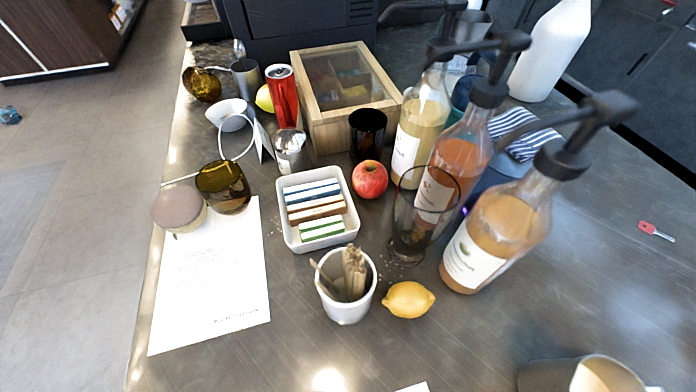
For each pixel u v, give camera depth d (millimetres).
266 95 643
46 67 2454
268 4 656
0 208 1669
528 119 633
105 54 2531
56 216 1624
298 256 453
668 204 501
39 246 1501
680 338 368
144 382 350
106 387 1099
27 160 1927
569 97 2256
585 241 459
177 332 385
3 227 1583
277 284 425
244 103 663
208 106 723
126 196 1707
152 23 3414
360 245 463
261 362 361
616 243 455
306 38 739
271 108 659
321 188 505
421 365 355
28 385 1108
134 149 1975
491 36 2986
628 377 263
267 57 749
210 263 448
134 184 1767
